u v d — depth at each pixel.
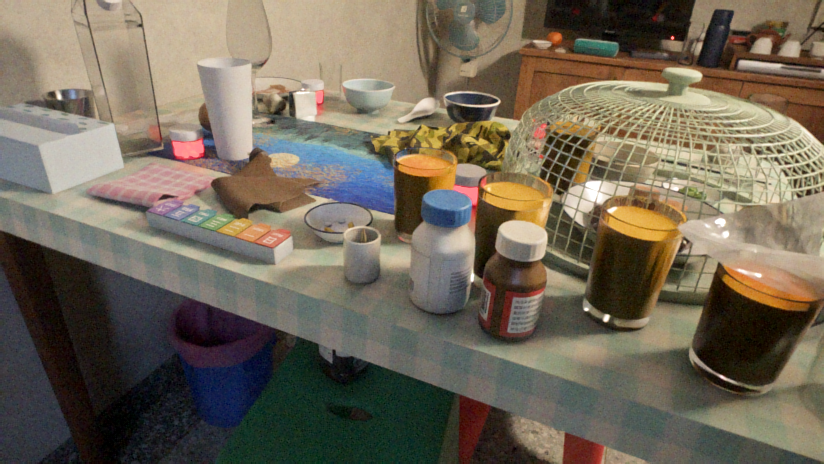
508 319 0.461
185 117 1.032
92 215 0.654
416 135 0.920
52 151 0.687
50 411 1.061
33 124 0.768
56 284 1.008
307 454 0.696
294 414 0.754
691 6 1.951
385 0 1.974
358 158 0.873
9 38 0.835
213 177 0.765
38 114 0.782
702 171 0.897
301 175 0.797
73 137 0.709
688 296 0.538
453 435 0.837
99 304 1.110
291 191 0.736
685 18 1.975
